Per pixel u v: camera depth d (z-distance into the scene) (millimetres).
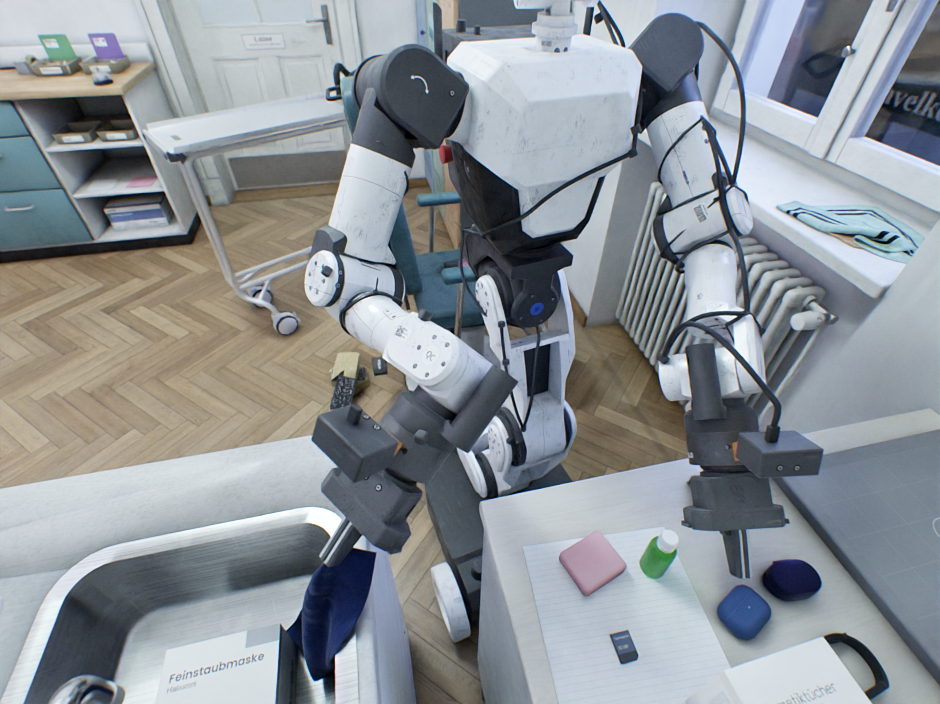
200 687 531
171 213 2986
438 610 1393
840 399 1076
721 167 742
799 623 587
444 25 2160
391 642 763
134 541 614
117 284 2625
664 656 558
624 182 1884
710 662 554
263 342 2274
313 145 3477
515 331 2354
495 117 635
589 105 652
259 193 3515
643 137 1637
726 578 627
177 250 2903
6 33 2552
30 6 2505
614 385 2083
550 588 614
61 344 2250
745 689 434
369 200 646
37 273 2699
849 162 1268
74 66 2491
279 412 1950
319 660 573
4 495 663
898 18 1107
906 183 1142
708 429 597
